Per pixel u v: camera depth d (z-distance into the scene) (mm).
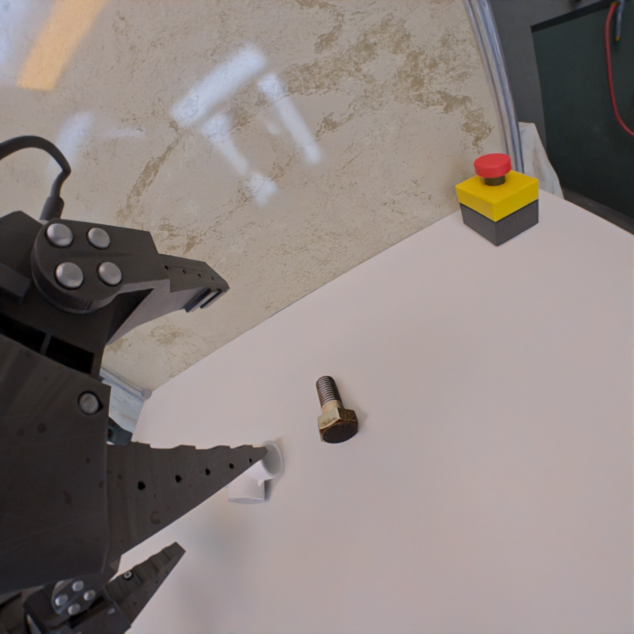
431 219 292
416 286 245
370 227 294
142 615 130
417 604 82
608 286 118
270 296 345
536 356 135
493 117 200
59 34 84
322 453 186
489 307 182
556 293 148
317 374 246
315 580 117
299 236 292
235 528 173
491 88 174
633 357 85
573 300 135
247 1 115
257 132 206
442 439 144
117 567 71
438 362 182
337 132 216
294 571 127
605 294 117
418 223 295
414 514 122
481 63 158
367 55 162
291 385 255
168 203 237
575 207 172
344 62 167
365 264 320
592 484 70
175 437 311
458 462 128
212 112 184
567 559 57
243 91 176
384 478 148
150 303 65
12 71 85
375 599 94
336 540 133
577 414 97
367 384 207
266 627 100
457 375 166
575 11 348
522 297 167
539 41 574
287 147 221
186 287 80
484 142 223
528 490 92
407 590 90
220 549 163
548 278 159
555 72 623
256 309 357
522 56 723
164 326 355
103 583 61
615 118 494
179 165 213
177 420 336
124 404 1106
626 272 110
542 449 101
